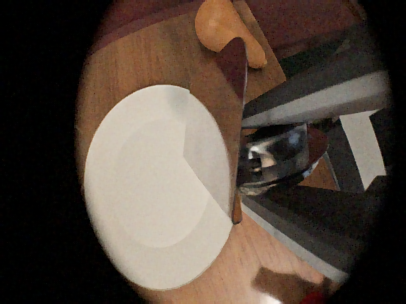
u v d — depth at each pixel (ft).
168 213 0.532
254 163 0.223
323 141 0.218
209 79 0.195
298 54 2.998
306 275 0.557
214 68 0.181
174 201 0.547
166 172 0.569
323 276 0.563
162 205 0.536
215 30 0.612
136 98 0.598
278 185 0.181
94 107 0.606
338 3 2.894
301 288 0.540
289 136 0.194
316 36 2.402
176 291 0.480
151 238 0.499
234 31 0.635
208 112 0.187
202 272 0.465
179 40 0.768
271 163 0.194
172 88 0.630
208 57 0.765
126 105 0.584
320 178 0.681
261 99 0.169
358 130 0.629
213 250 0.496
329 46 3.424
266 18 2.298
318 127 1.033
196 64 0.743
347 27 2.682
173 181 0.565
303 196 0.169
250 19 0.888
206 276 0.511
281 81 0.794
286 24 2.336
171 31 0.778
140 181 0.545
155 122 0.614
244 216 0.590
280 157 0.194
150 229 0.507
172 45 0.754
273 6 2.417
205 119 0.195
